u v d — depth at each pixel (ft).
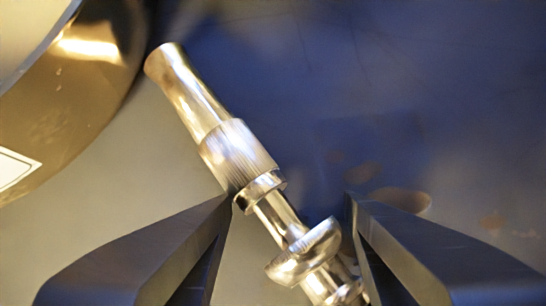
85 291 0.236
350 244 0.491
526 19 0.579
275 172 0.445
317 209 0.503
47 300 0.233
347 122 0.534
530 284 0.226
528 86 0.551
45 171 0.470
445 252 0.274
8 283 0.475
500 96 0.547
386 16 0.577
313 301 0.415
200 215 0.380
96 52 0.418
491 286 0.227
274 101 0.540
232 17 0.573
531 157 0.525
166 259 0.278
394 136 0.530
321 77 0.550
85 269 0.260
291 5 0.579
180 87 0.476
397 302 0.353
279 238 0.432
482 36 0.571
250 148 0.446
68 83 0.400
